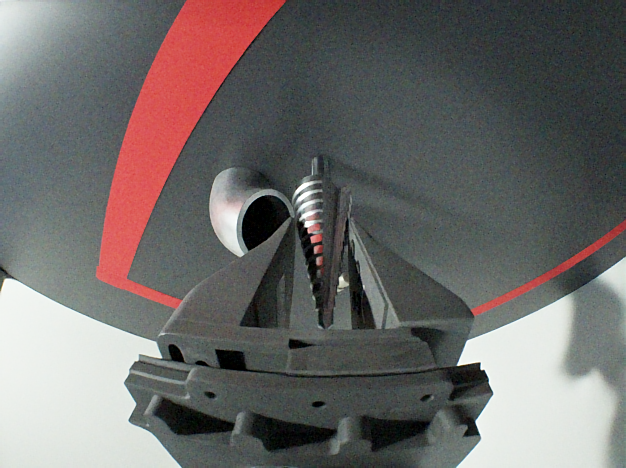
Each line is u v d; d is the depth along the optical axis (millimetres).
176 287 299
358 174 171
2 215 187
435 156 158
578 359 306
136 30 91
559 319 374
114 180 168
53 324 380
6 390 221
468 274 278
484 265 264
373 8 92
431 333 60
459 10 86
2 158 128
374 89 126
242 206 132
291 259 121
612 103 95
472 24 90
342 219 132
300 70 118
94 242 230
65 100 111
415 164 163
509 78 109
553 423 284
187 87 121
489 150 150
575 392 279
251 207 192
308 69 118
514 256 252
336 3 91
